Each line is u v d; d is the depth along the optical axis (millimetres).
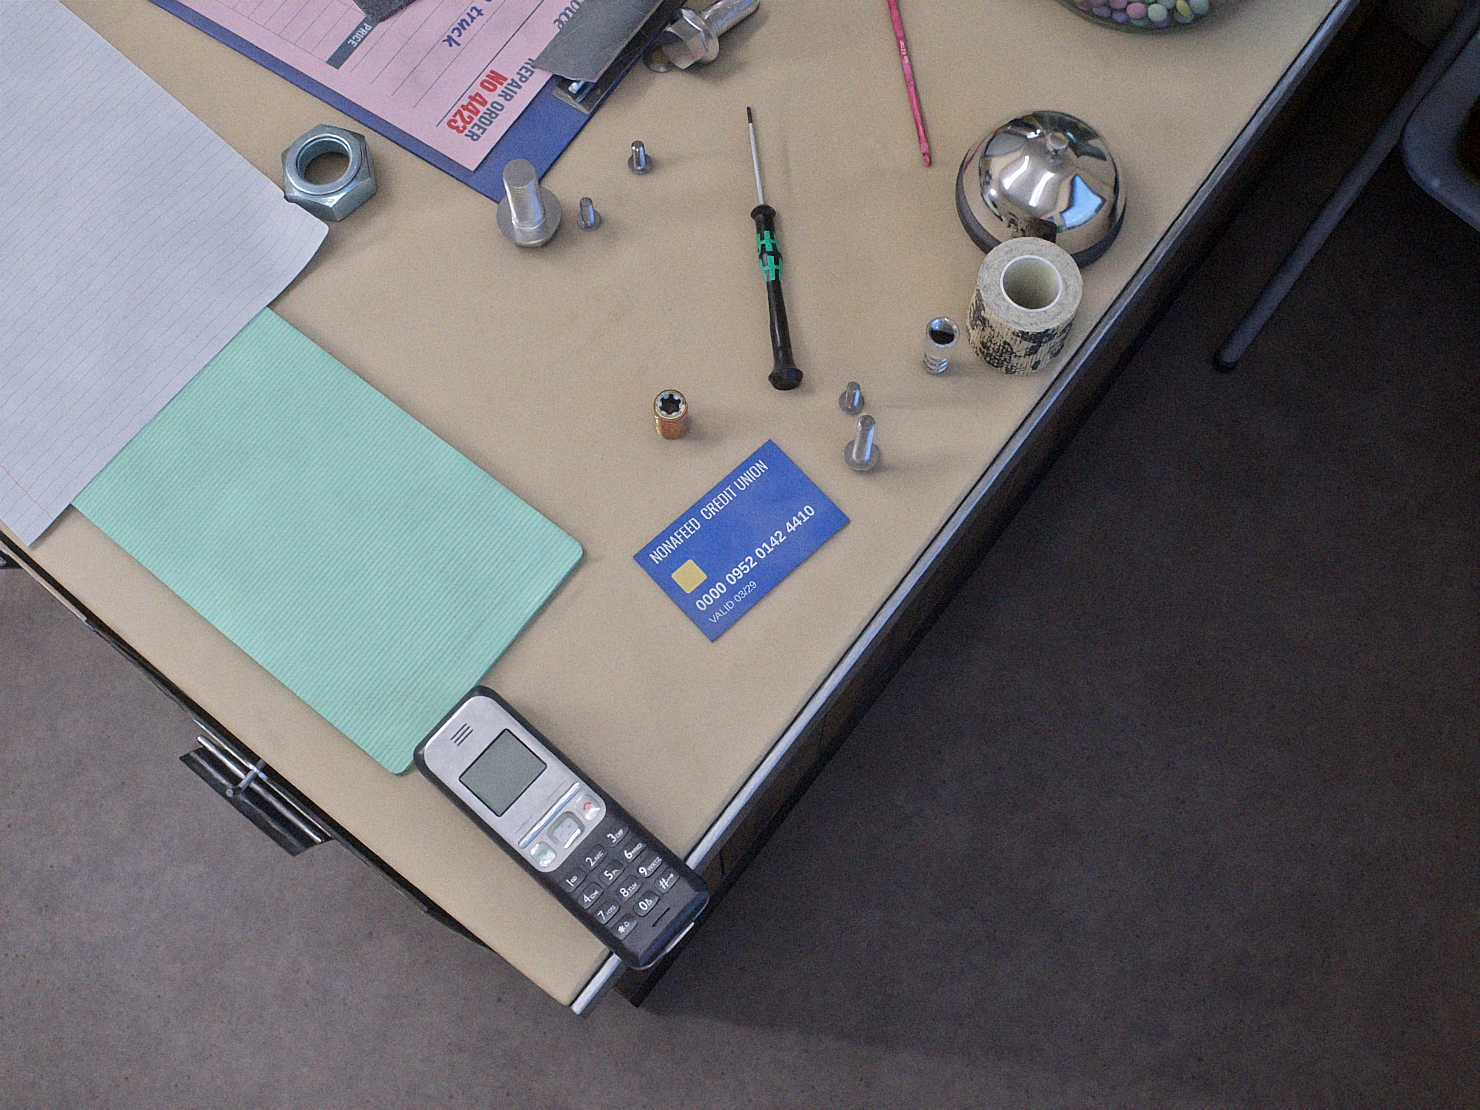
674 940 752
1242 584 1766
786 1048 1631
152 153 882
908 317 850
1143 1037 1631
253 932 1665
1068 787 1705
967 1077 1621
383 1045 1632
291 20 900
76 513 823
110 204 868
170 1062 1626
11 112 891
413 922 1668
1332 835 1687
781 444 831
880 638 829
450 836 776
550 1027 1638
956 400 837
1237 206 1811
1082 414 1723
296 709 793
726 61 895
